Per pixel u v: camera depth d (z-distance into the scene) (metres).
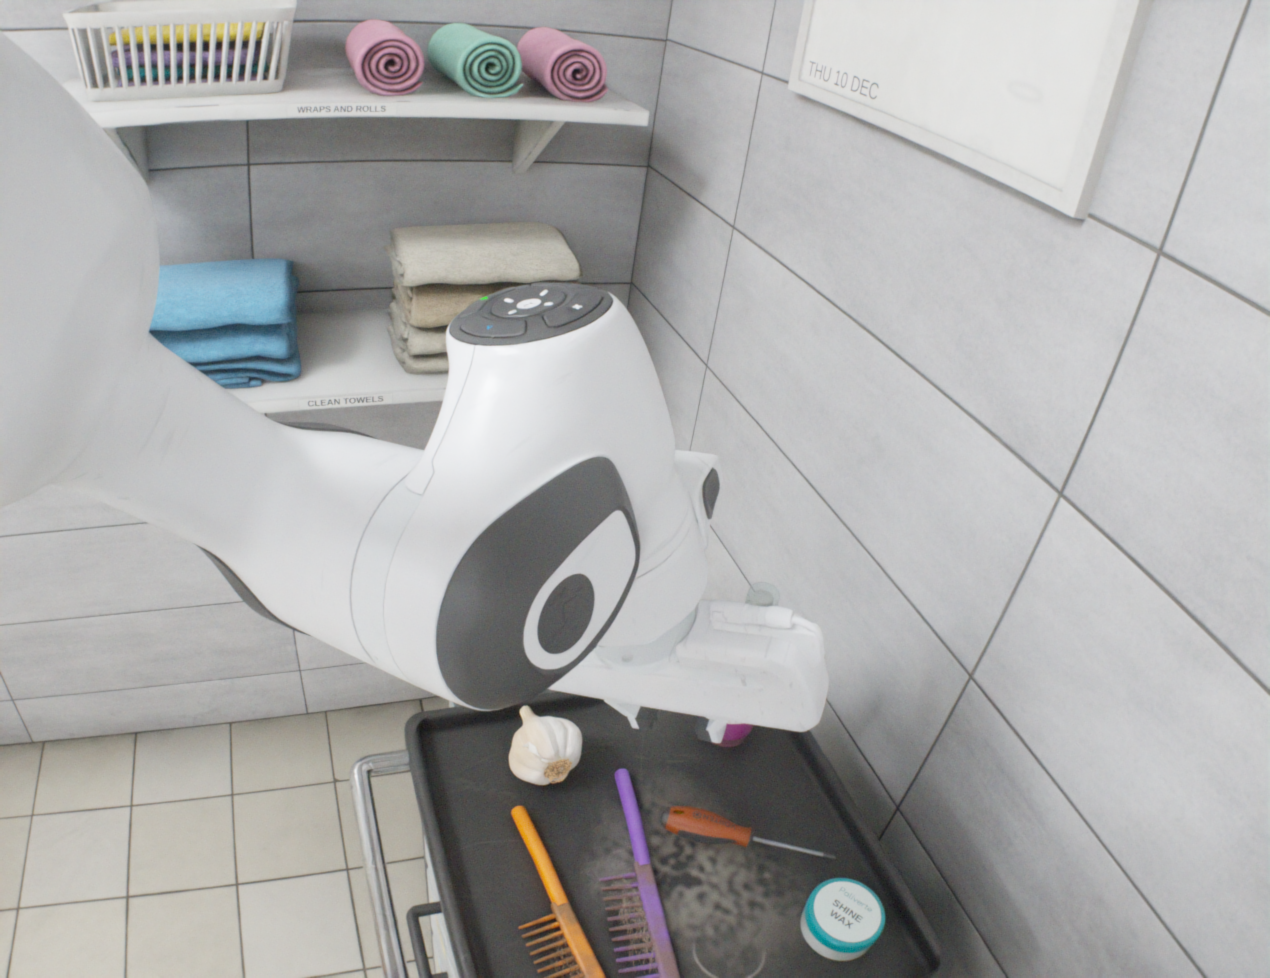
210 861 1.412
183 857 1.406
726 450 1.153
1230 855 0.481
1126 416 0.555
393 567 0.309
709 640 0.458
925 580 0.788
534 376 0.324
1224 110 0.443
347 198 1.176
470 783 0.691
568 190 1.286
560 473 0.330
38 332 0.147
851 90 0.786
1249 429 0.462
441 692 0.319
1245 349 0.458
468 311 0.354
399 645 0.313
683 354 1.252
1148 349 0.530
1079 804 0.615
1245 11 0.416
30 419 0.156
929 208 0.726
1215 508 0.491
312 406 1.060
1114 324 0.555
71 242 0.150
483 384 0.326
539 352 0.324
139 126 0.971
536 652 0.318
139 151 0.978
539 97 0.978
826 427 0.924
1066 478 0.615
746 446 1.099
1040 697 0.655
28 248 0.141
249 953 1.284
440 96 0.922
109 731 1.581
